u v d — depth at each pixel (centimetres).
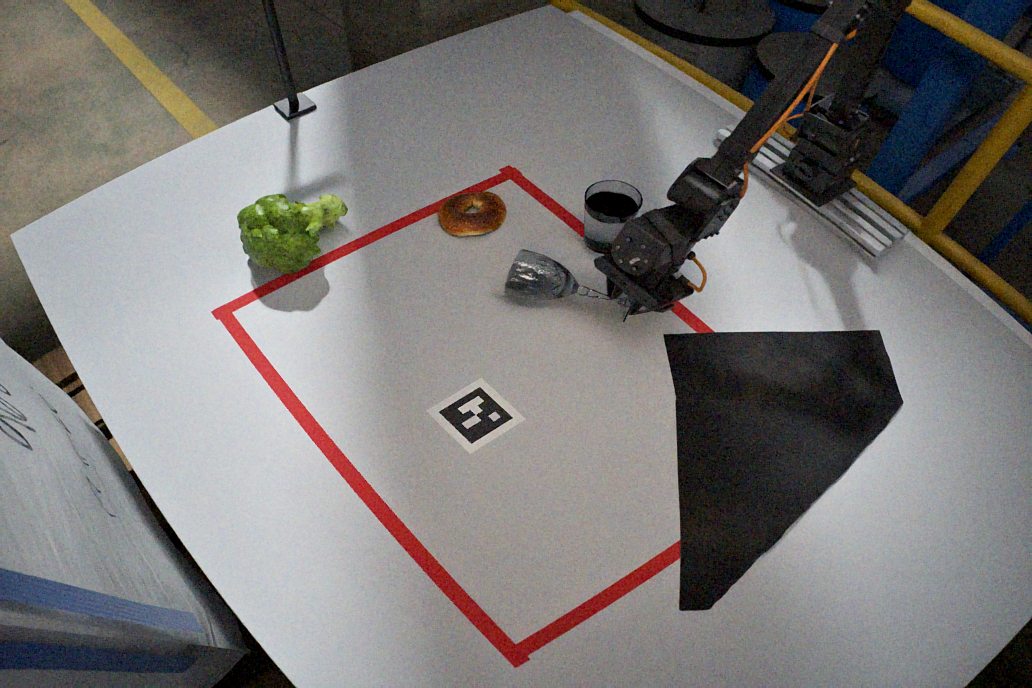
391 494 97.1
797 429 103.3
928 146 148.6
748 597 91.1
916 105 138.2
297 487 97.0
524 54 144.0
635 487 98.7
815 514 97.1
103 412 101.1
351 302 112.0
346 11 190.0
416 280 114.4
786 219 123.5
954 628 88.2
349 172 125.6
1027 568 92.5
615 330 111.0
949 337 112.5
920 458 101.5
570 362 108.0
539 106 135.5
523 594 90.9
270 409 102.7
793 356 109.5
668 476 99.6
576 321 111.5
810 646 87.4
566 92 137.9
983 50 106.3
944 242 143.8
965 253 142.1
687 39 178.2
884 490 98.9
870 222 120.4
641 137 132.1
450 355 108.0
